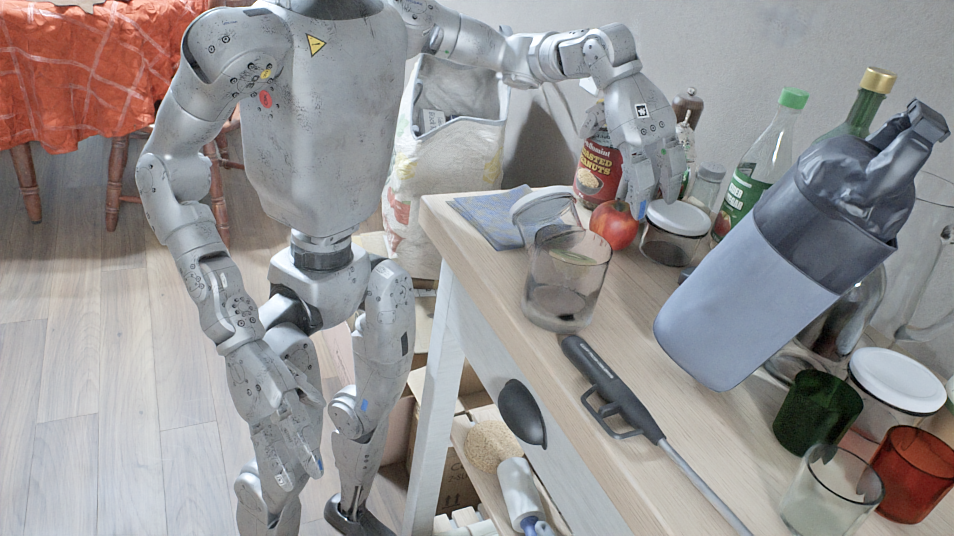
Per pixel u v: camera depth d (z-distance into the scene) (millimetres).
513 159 1772
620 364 699
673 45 1197
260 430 788
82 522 1394
